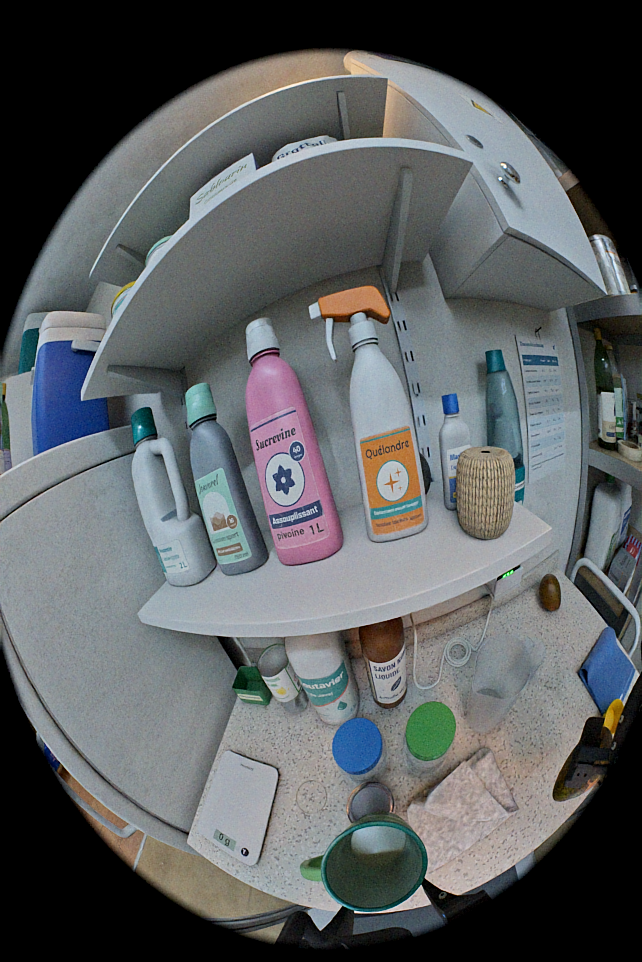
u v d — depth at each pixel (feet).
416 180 0.322
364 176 0.335
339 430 1.270
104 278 0.411
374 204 0.474
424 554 0.699
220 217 0.350
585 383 0.717
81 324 0.449
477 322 0.965
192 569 0.986
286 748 1.073
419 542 0.770
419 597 0.565
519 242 0.288
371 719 1.162
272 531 0.907
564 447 1.021
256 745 1.095
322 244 0.689
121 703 0.497
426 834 0.349
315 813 0.632
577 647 0.575
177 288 0.535
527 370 0.956
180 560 0.959
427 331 1.047
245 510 0.946
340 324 1.100
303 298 1.069
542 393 0.968
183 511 0.978
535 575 1.319
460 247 0.584
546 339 0.827
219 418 1.315
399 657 1.051
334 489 1.368
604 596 0.595
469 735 0.757
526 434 1.098
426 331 1.048
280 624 0.642
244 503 0.946
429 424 1.199
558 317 0.718
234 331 1.148
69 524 0.462
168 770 0.550
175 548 0.941
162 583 1.178
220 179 0.388
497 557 0.520
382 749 0.742
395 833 0.292
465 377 1.086
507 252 0.385
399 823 0.225
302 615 0.641
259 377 0.730
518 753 0.436
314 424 1.275
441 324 1.019
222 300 0.803
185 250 0.390
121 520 0.898
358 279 1.005
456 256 0.652
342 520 1.192
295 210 0.456
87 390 0.511
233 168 0.366
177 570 0.980
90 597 0.538
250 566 0.968
